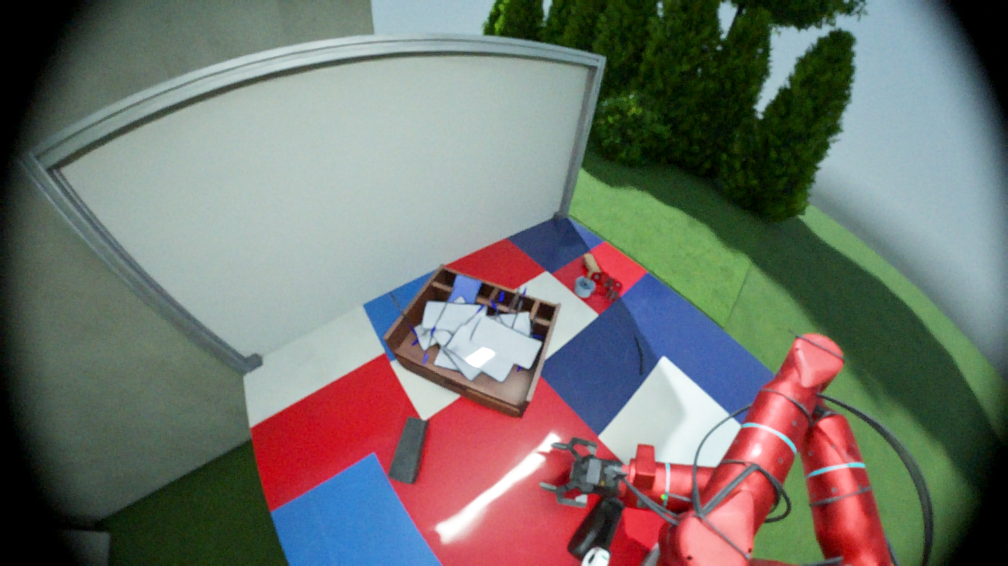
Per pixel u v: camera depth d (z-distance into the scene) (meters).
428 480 0.507
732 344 0.828
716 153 4.171
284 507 0.397
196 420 0.772
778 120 2.927
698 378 0.730
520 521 0.463
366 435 0.556
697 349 0.808
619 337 0.827
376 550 0.384
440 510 0.465
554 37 5.379
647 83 4.183
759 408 0.315
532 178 1.004
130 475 0.530
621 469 0.407
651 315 0.901
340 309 0.775
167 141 0.241
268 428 0.511
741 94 3.281
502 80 0.640
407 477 0.458
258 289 0.537
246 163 0.373
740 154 3.692
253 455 1.047
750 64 3.039
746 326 2.061
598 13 4.350
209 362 0.726
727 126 3.906
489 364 0.611
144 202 0.253
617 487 0.381
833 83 1.977
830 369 0.272
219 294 0.461
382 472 0.503
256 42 0.364
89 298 0.300
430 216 0.804
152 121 0.204
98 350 0.352
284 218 0.498
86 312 0.299
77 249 0.242
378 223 0.692
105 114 0.129
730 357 0.788
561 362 0.752
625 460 0.564
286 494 0.418
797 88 2.377
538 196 1.104
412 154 0.630
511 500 0.494
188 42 0.256
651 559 0.386
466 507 0.476
